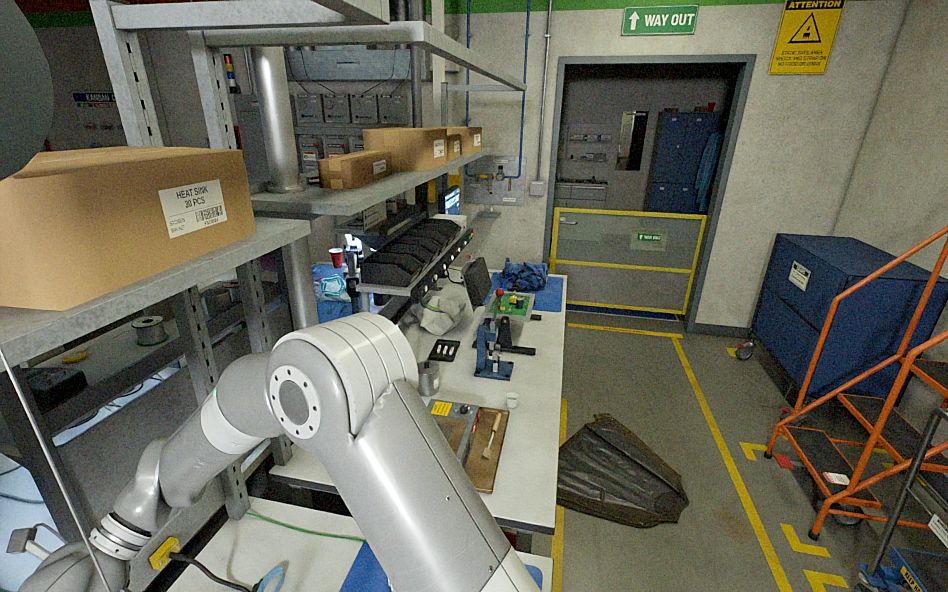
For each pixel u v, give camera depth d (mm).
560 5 3286
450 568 312
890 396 1743
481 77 3586
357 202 921
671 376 3324
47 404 800
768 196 3462
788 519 2153
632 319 4246
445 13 3468
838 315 2450
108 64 685
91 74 4327
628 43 3285
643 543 2024
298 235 727
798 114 3223
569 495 2248
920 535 2079
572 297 4304
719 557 1964
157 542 853
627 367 3436
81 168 411
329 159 1069
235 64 3982
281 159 980
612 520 2128
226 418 415
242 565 946
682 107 6056
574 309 4443
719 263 3727
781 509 2208
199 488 571
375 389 340
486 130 3730
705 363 3505
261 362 402
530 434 1344
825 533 2083
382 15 582
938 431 2358
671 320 4232
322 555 970
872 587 1715
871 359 2497
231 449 462
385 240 1995
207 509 975
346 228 2035
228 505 1038
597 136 6412
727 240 3646
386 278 1527
